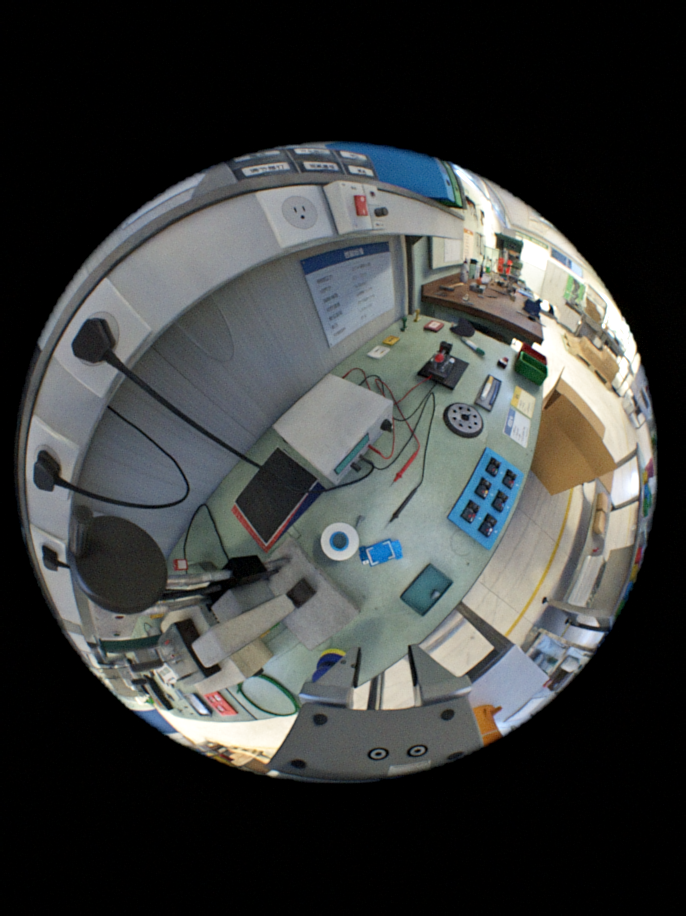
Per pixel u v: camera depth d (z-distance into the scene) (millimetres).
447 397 429
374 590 296
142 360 189
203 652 87
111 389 74
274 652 269
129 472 266
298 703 183
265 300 300
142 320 64
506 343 1131
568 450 493
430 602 253
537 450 735
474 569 255
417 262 469
